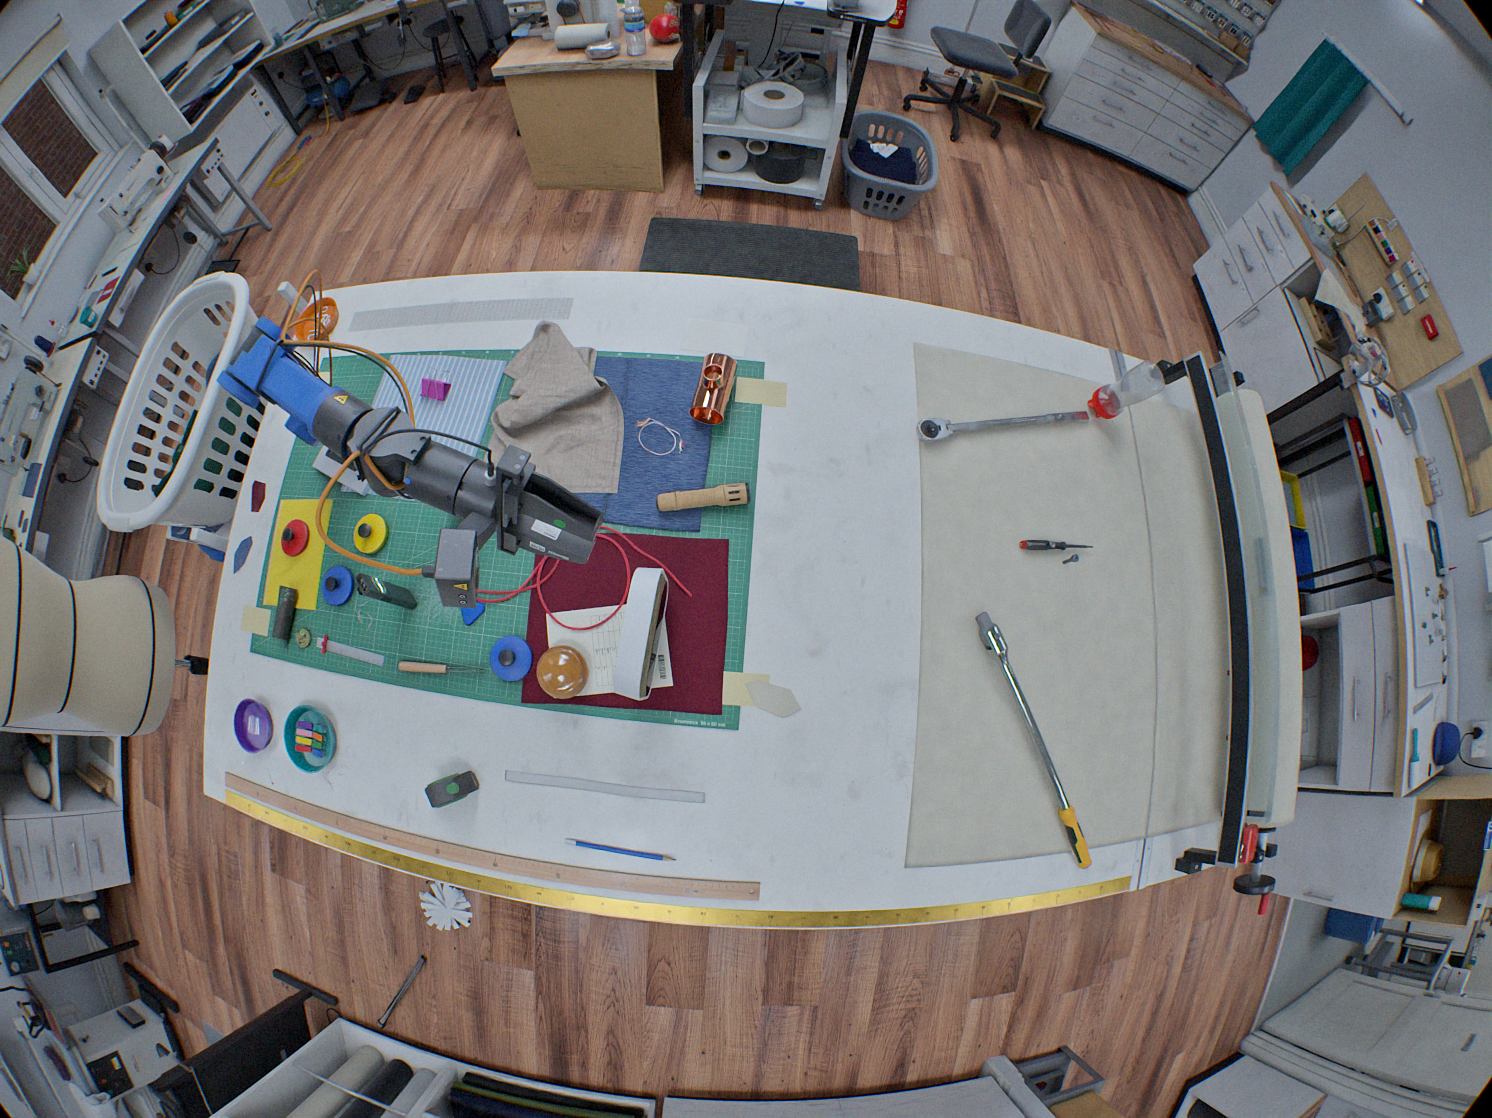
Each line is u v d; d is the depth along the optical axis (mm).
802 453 875
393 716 749
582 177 2050
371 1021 1308
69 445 1299
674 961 1474
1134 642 830
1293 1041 1025
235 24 1105
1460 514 873
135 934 1181
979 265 2126
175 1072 473
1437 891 565
